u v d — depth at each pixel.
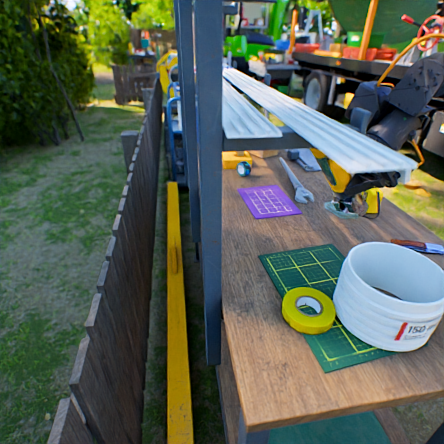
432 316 0.401
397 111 0.496
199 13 0.304
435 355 0.443
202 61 0.327
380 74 3.150
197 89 0.345
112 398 0.678
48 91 3.373
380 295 0.408
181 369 1.074
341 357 0.435
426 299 0.482
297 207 0.824
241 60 7.337
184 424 0.922
